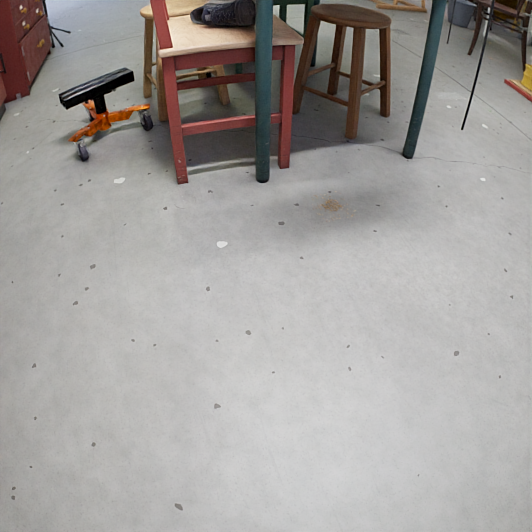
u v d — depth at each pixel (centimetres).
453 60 227.0
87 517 59.1
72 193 122.6
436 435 73.1
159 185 124.8
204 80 135.3
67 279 98.4
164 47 91.2
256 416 76.8
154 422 74.7
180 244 107.7
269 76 99.9
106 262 102.8
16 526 54.2
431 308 95.0
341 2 325.9
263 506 64.1
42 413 73.0
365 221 115.3
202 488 66.0
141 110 142.1
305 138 144.6
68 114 162.5
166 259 104.0
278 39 96.6
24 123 160.4
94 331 88.4
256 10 86.1
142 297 95.6
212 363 84.6
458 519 60.0
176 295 96.4
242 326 91.1
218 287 98.4
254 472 68.8
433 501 63.3
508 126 166.5
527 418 73.5
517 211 122.1
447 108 171.6
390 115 161.0
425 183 129.1
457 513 60.9
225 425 75.2
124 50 221.8
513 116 175.7
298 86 148.1
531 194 129.6
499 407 76.2
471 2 300.0
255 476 68.2
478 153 145.5
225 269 102.2
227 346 87.5
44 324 88.6
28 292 94.9
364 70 196.0
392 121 157.4
